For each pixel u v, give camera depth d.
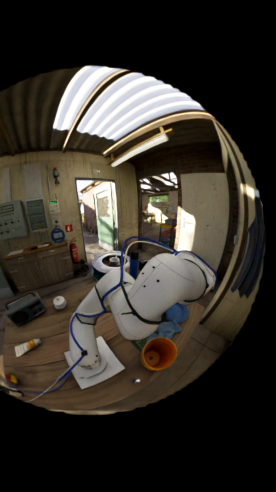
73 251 1.945
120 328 0.120
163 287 0.094
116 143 1.447
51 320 0.482
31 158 1.315
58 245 1.651
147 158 1.809
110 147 1.620
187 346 0.390
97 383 0.145
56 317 0.505
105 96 0.372
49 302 0.624
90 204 5.554
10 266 1.359
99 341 0.344
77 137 1.217
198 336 0.410
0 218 1.202
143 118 0.666
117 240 2.636
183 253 0.180
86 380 0.157
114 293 0.174
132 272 0.764
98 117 0.774
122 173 2.215
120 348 0.301
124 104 0.475
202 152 0.714
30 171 1.342
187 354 0.298
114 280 0.198
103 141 1.386
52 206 1.675
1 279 1.301
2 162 1.090
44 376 0.156
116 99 0.410
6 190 1.251
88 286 0.773
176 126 0.566
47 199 1.652
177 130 0.627
